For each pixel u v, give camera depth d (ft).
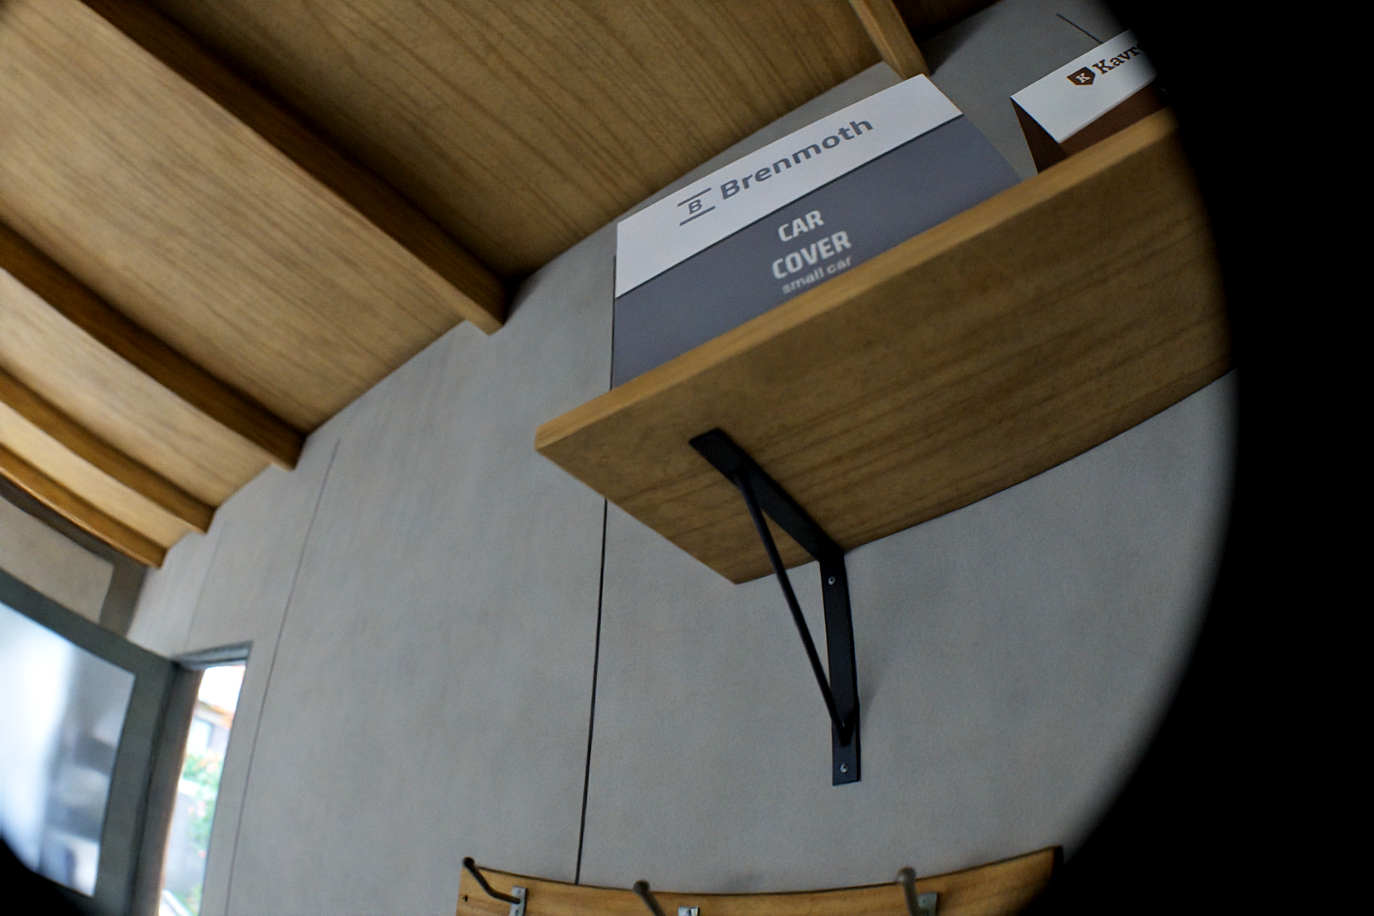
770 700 1.547
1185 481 0.899
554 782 1.876
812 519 1.504
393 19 2.791
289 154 3.103
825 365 1.075
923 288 0.904
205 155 3.480
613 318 3.155
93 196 3.708
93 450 6.506
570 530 2.547
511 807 1.923
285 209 3.836
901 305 0.940
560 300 3.661
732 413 1.207
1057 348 0.943
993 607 1.215
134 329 4.818
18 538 8.131
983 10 2.195
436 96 3.168
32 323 4.942
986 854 0.854
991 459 1.243
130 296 4.567
